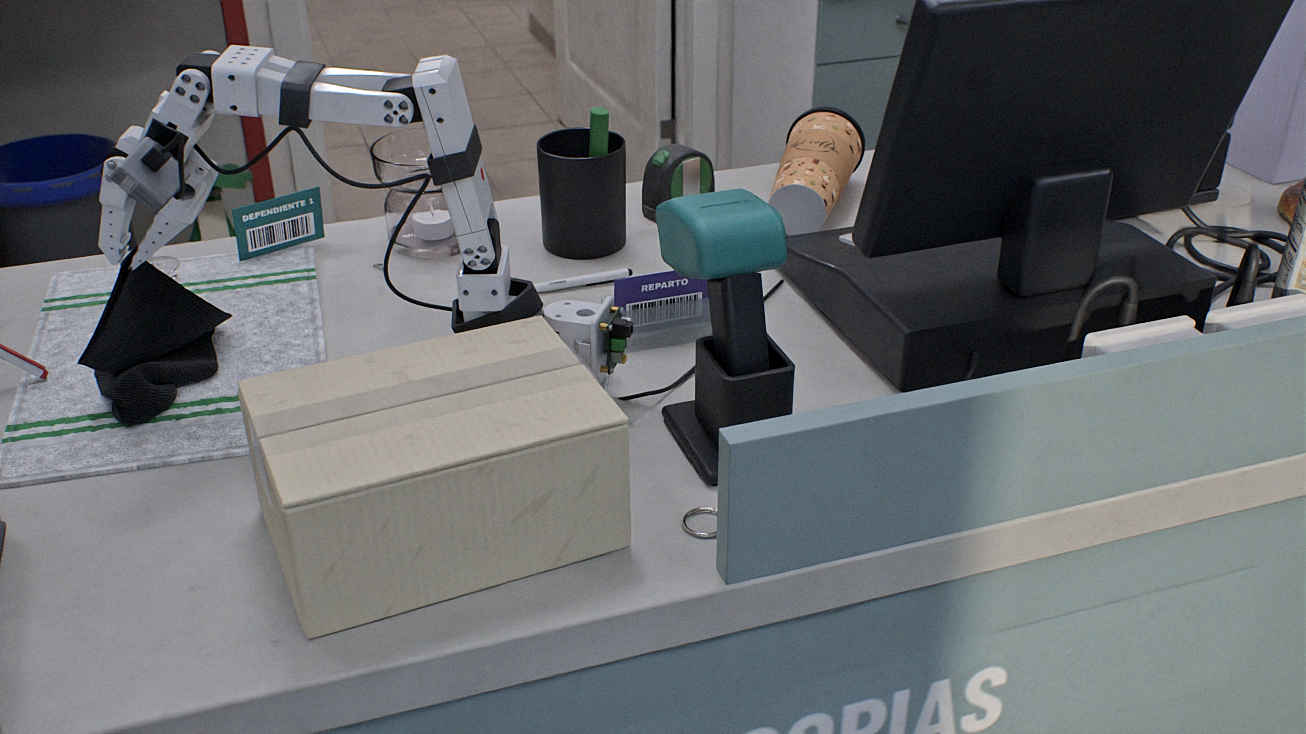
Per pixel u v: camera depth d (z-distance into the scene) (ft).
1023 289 3.264
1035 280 3.256
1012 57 2.875
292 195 3.936
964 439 2.650
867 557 2.717
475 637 2.505
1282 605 3.308
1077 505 2.860
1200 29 2.997
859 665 2.892
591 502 2.632
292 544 2.377
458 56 15.827
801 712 2.902
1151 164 3.305
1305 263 3.092
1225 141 4.142
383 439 2.510
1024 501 2.798
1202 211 4.243
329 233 4.147
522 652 2.532
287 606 2.588
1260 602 3.271
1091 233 3.241
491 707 2.594
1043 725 3.221
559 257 3.979
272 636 2.512
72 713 2.340
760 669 2.794
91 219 8.268
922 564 2.780
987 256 3.504
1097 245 3.268
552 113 13.997
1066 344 3.009
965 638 2.966
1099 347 2.861
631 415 3.193
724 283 2.878
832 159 4.136
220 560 2.715
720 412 2.920
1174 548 3.054
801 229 4.068
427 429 2.540
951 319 3.194
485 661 2.512
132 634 2.520
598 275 3.795
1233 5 2.973
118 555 2.732
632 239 4.089
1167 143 3.264
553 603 2.589
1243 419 2.900
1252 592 3.236
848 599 2.758
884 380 3.328
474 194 2.937
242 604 2.594
